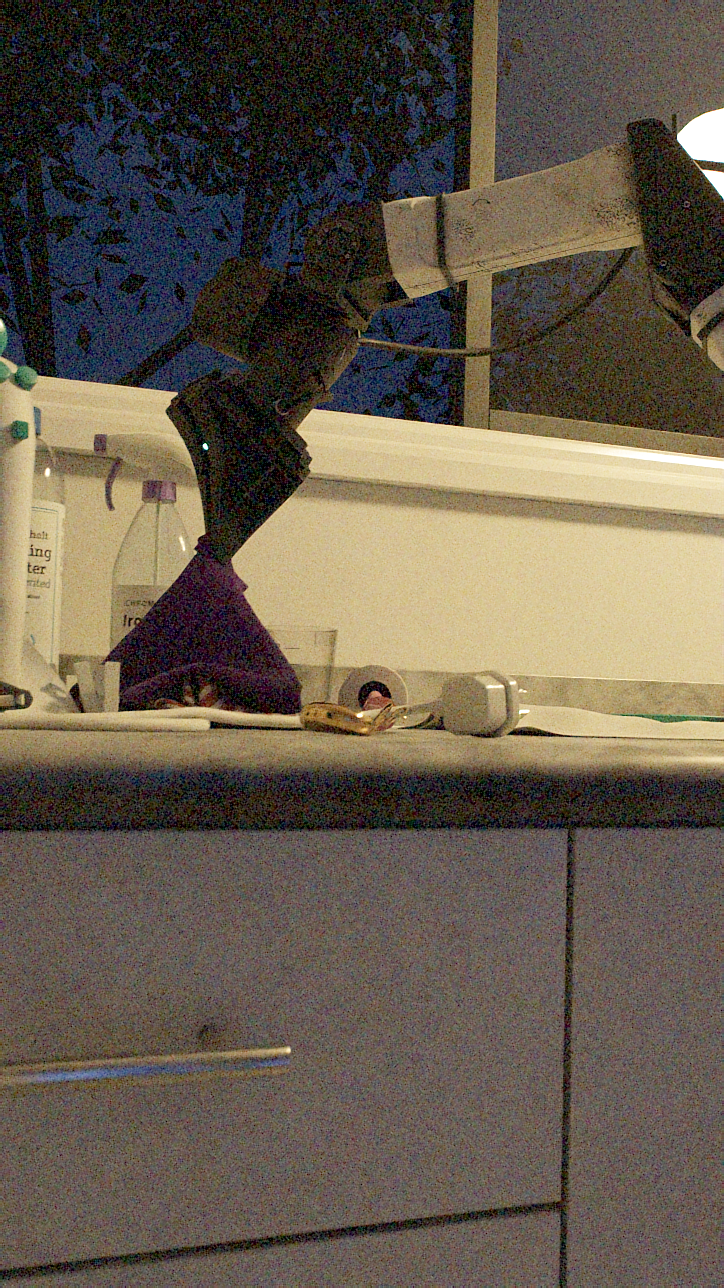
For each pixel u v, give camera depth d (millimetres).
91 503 1144
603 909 540
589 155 860
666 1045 548
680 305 826
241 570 1191
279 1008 487
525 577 1298
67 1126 457
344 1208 493
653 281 851
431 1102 508
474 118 1391
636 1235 539
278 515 1206
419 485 1243
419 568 1256
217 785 460
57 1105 456
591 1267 530
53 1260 453
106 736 456
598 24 1510
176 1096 472
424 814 496
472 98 1391
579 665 1316
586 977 536
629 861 546
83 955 462
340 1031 496
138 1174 465
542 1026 527
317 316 916
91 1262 465
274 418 871
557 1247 525
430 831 513
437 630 1260
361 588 1233
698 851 559
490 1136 516
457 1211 510
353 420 1227
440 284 921
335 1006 495
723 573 1386
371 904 503
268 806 470
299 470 885
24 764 436
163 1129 469
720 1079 557
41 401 1118
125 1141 464
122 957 467
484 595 1281
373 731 591
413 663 1249
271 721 625
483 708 633
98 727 504
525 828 530
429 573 1260
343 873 499
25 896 455
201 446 886
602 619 1329
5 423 691
